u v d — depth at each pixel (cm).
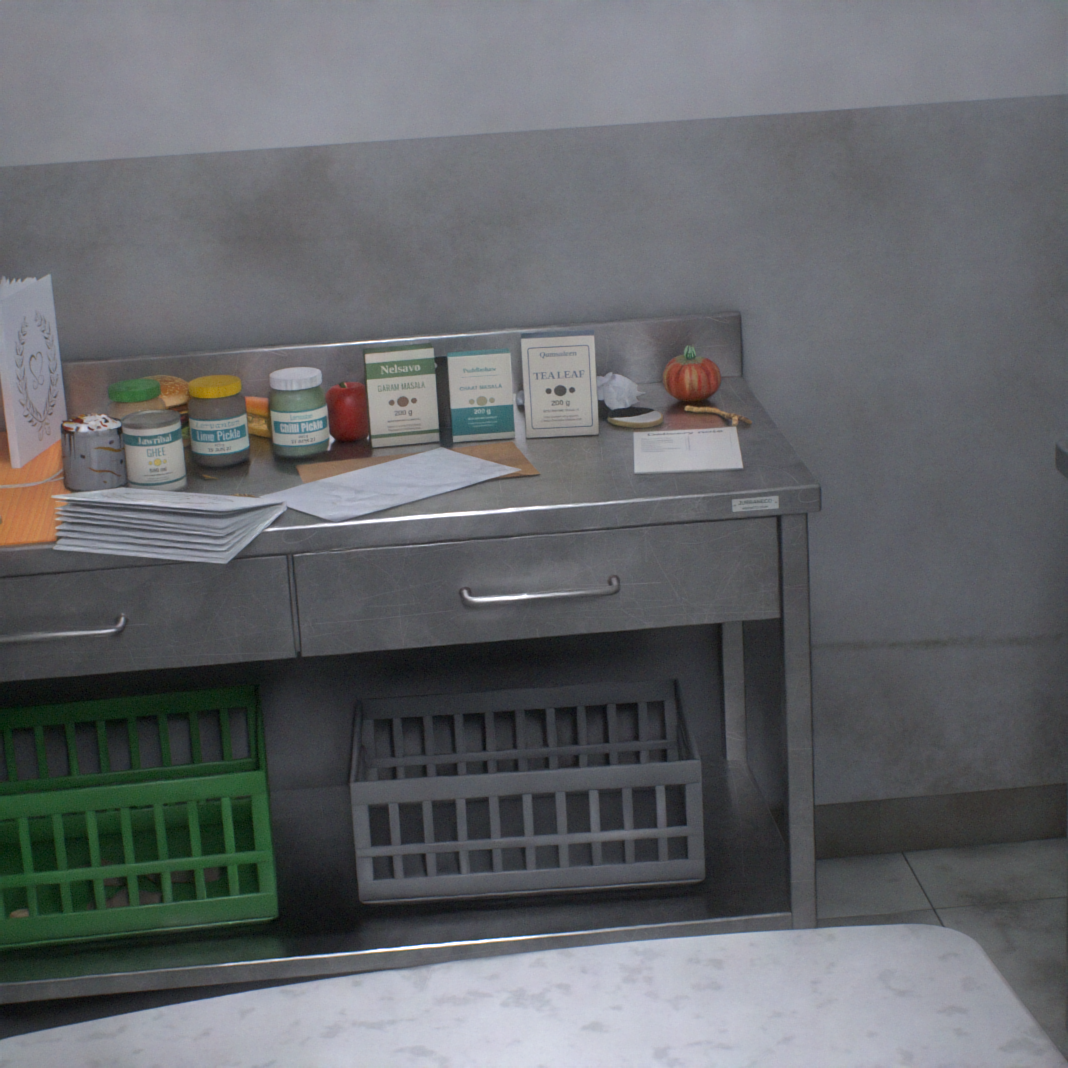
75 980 346.8
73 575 329.5
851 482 402.1
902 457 401.6
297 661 402.7
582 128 381.6
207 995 386.6
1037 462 403.9
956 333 396.4
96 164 376.7
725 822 384.2
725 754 407.4
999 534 406.9
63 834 350.3
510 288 387.9
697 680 409.7
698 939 181.5
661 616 338.5
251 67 374.7
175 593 331.5
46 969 349.4
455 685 406.3
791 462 344.0
